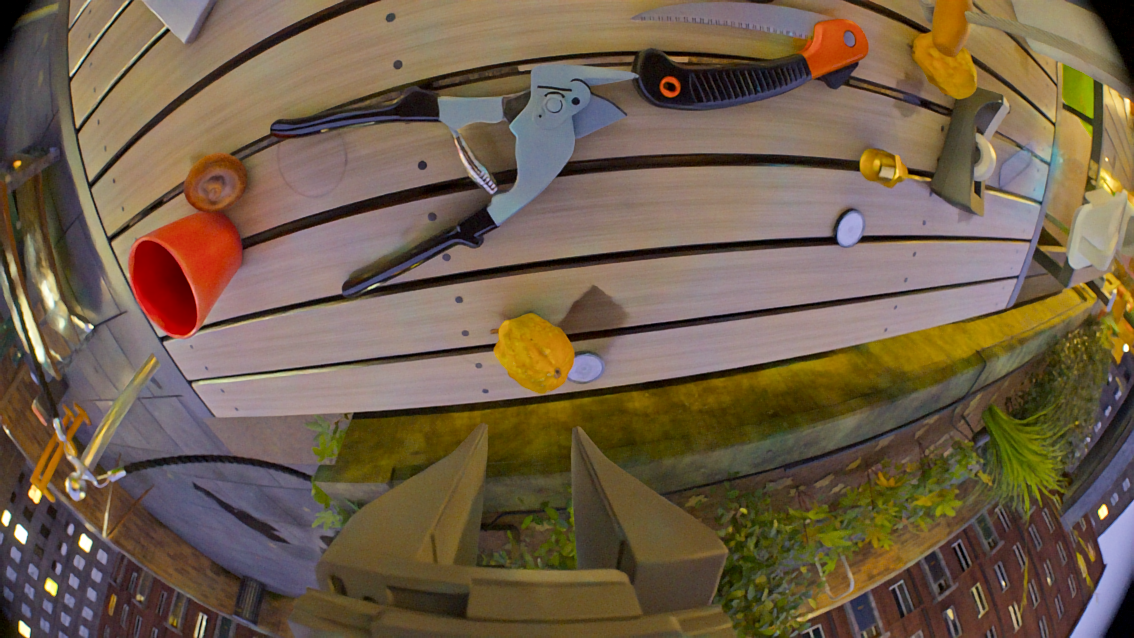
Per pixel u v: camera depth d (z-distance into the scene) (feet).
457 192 0.954
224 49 0.578
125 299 0.977
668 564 0.210
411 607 0.188
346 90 0.746
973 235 1.063
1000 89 0.601
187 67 0.564
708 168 0.946
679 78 0.733
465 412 2.947
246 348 1.207
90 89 0.401
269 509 7.274
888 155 0.749
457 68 0.756
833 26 0.609
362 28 0.655
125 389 1.953
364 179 0.901
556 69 0.714
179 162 0.736
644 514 0.265
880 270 1.172
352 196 0.925
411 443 2.730
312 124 0.737
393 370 1.317
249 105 0.705
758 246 1.110
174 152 0.710
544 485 2.402
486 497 2.470
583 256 1.106
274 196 0.884
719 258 1.122
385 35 0.678
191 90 0.621
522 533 2.980
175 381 1.294
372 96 0.775
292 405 1.413
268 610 13.995
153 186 0.750
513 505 2.560
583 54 0.760
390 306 1.151
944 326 2.914
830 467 2.871
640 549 0.221
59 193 1.937
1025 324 2.558
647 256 1.116
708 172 0.954
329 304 1.131
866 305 1.277
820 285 1.203
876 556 13.473
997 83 0.590
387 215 0.971
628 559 0.224
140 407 4.930
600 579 0.192
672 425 2.624
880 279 1.199
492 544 3.096
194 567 11.140
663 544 0.226
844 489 3.285
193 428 5.298
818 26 0.626
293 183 0.872
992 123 0.588
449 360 1.303
